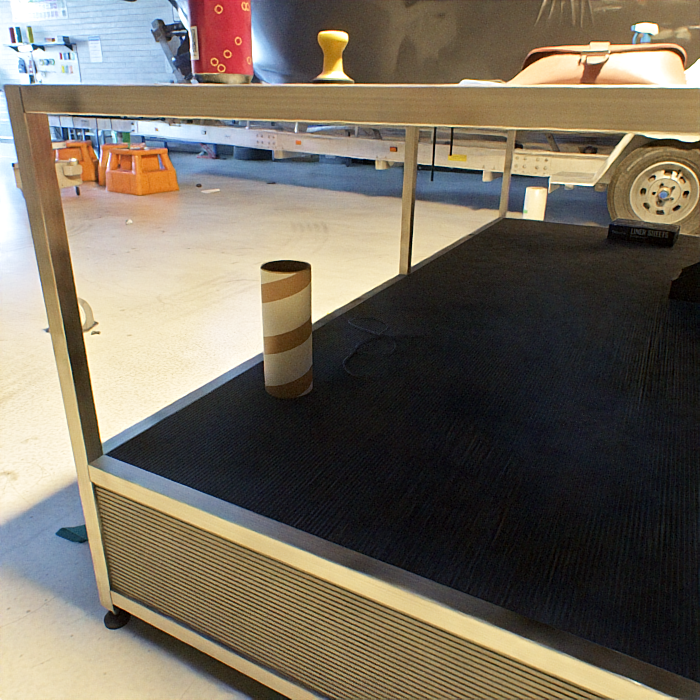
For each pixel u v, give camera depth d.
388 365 1.186
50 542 1.156
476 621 0.602
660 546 0.707
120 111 0.602
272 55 4.740
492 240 2.313
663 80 0.518
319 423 0.966
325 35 0.573
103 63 10.323
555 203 5.356
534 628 0.593
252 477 0.824
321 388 1.087
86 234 3.794
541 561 0.681
